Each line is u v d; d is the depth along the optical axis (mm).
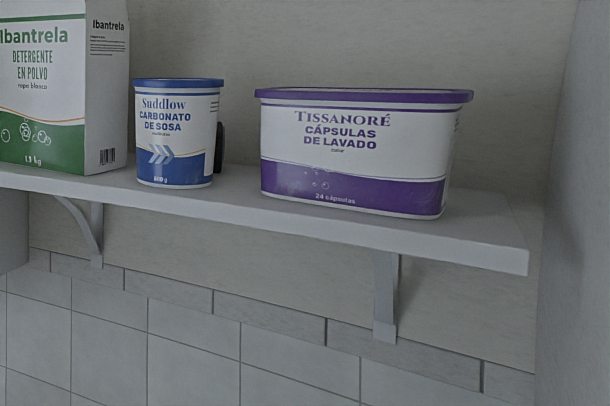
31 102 763
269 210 569
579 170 525
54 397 1056
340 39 740
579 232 508
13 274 1077
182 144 641
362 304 766
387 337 751
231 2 805
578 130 545
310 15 755
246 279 840
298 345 812
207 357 886
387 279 691
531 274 678
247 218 581
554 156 638
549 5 645
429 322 731
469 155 689
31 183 724
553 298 595
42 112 751
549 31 647
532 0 650
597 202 462
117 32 740
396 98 534
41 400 1073
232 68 814
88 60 699
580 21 604
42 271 1039
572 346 517
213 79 692
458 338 719
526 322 687
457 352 723
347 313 776
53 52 727
